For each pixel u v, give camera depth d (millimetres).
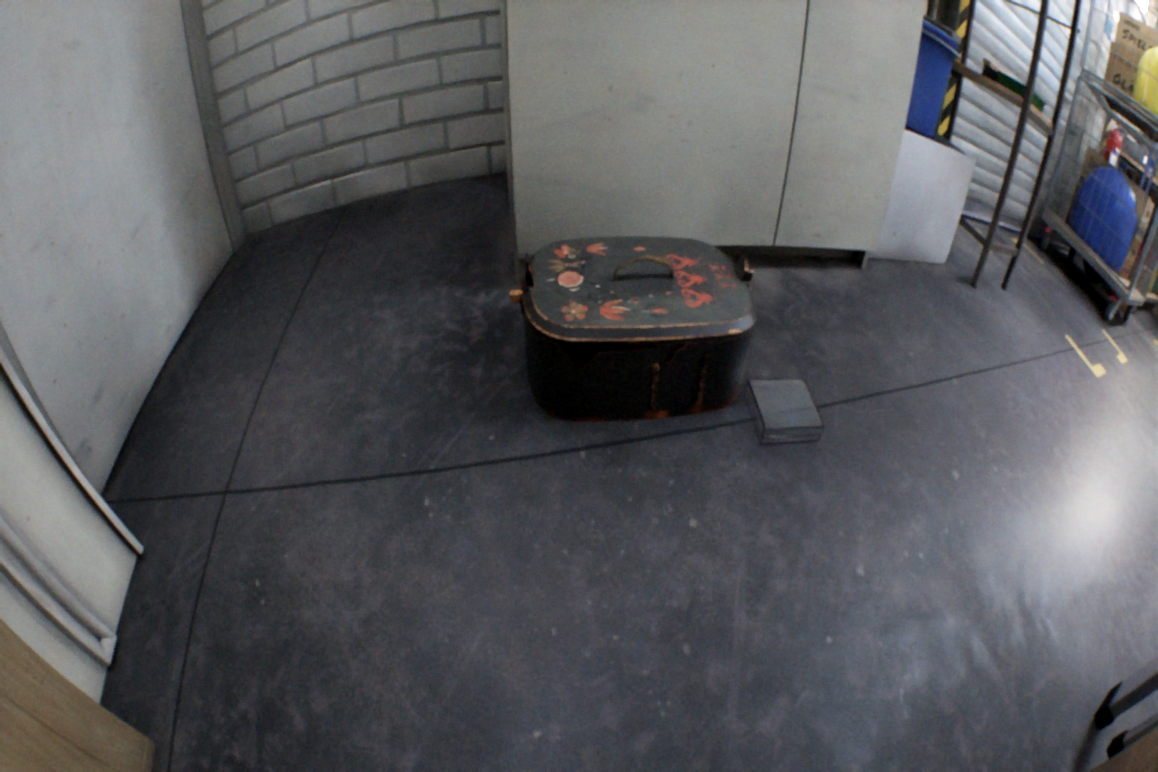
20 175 244
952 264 1074
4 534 179
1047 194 1324
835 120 711
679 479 568
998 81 732
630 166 733
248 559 467
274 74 890
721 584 474
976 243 1264
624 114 677
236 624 407
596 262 655
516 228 765
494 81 1082
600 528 524
